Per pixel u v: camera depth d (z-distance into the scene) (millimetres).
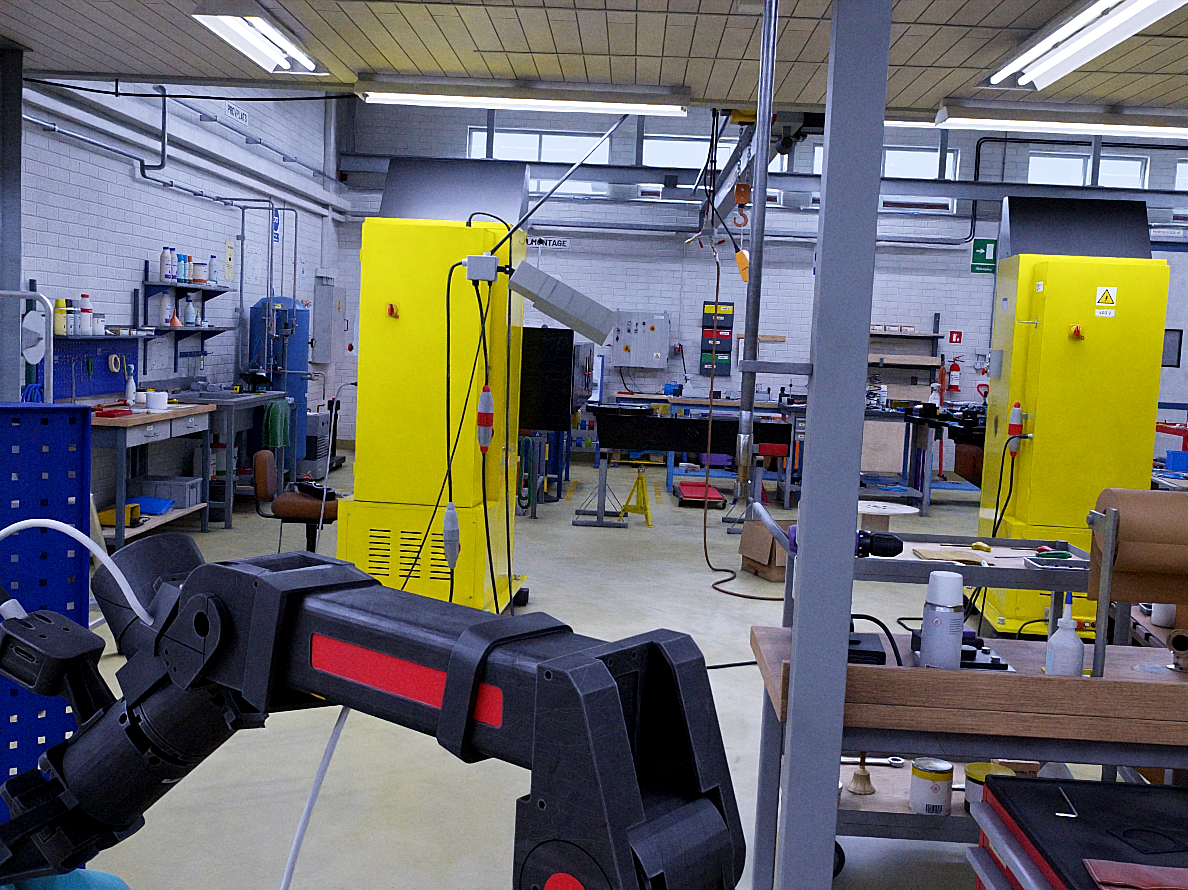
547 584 7113
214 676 622
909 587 7544
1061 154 13498
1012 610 6175
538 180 13479
